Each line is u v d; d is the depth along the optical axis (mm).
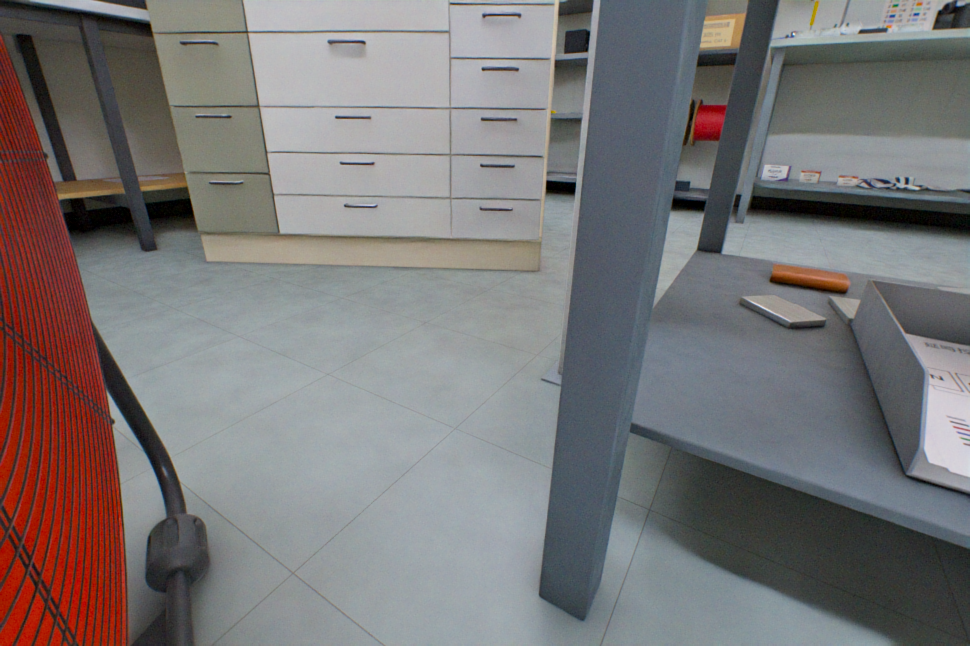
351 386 807
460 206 1388
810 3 2373
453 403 762
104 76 1426
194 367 861
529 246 1451
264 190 1403
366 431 688
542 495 572
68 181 1871
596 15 612
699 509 553
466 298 1236
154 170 2202
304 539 505
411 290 1290
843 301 651
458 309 1159
